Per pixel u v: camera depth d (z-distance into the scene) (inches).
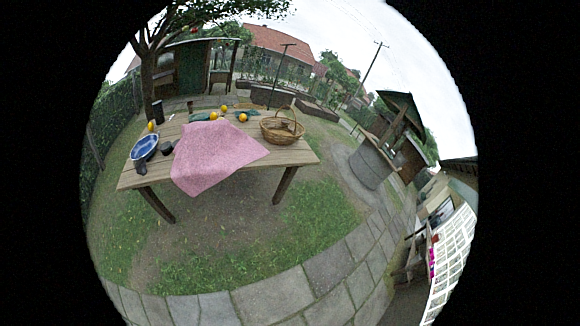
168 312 14.99
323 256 47.77
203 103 97.82
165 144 19.81
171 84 81.42
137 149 16.37
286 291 35.63
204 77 100.34
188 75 86.42
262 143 32.35
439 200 74.22
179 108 83.22
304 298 35.05
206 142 21.70
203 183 23.42
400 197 117.57
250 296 31.46
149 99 35.00
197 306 22.63
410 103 38.35
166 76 63.53
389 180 130.31
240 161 26.05
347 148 126.96
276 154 31.27
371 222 69.48
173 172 18.71
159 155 19.79
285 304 32.38
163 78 62.66
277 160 30.00
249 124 36.60
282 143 32.99
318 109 149.77
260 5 19.02
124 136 42.08
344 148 123.18
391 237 67.40
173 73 68.18
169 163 19.84
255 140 32.03
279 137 30.70
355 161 96.48
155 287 18.30
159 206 26.40
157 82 60.62
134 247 21.10
